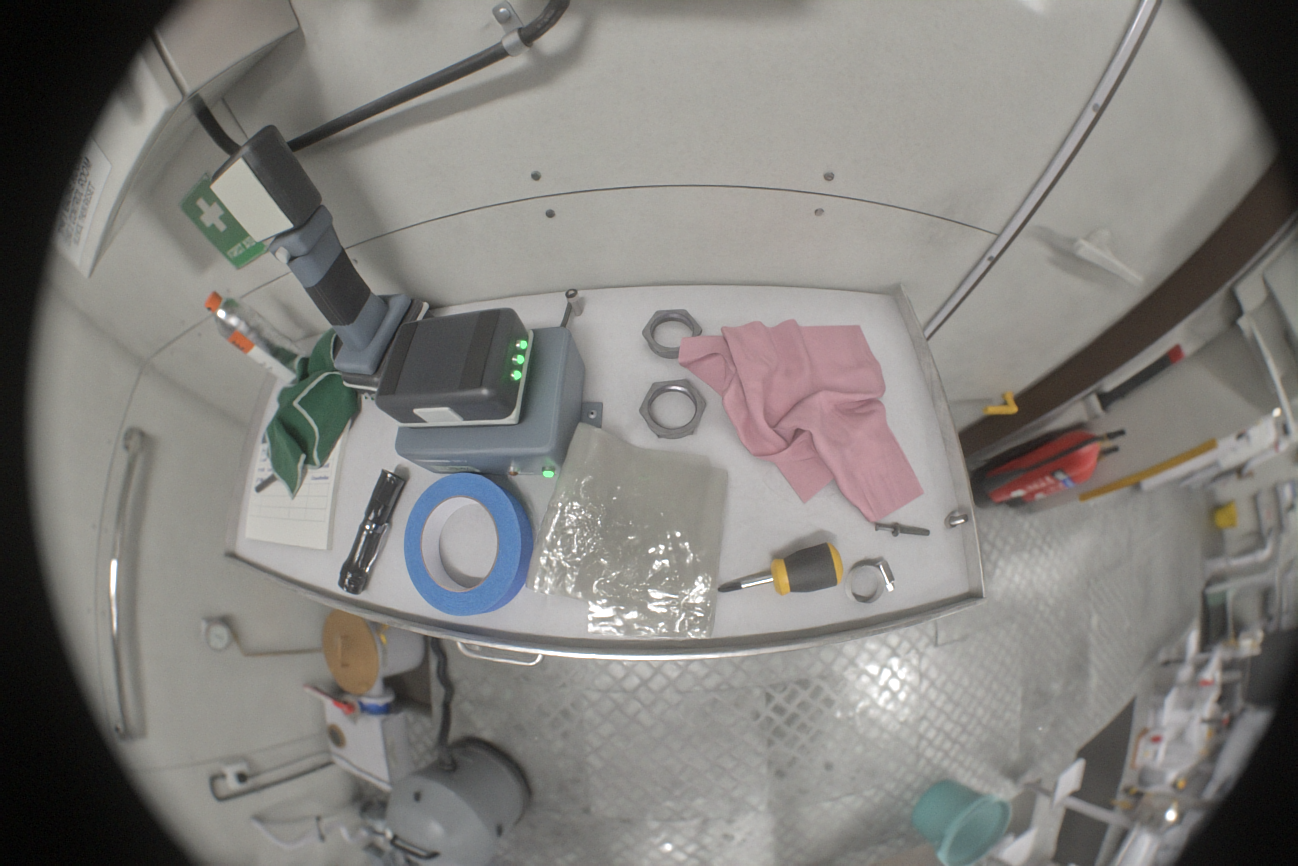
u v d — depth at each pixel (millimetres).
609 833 734
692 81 185
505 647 226
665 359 346
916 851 734
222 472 536
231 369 391
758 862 673
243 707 360
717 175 262
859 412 313
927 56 138
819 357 348
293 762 416
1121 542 1054
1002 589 1047
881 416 314
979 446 1093
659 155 243
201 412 461
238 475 265
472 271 339
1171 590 854
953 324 582
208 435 488
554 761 846
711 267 365
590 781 822
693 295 378
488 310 227
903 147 216
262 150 90
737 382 306
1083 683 796
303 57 80
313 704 657
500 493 267
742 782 829
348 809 528
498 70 157
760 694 960
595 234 316
